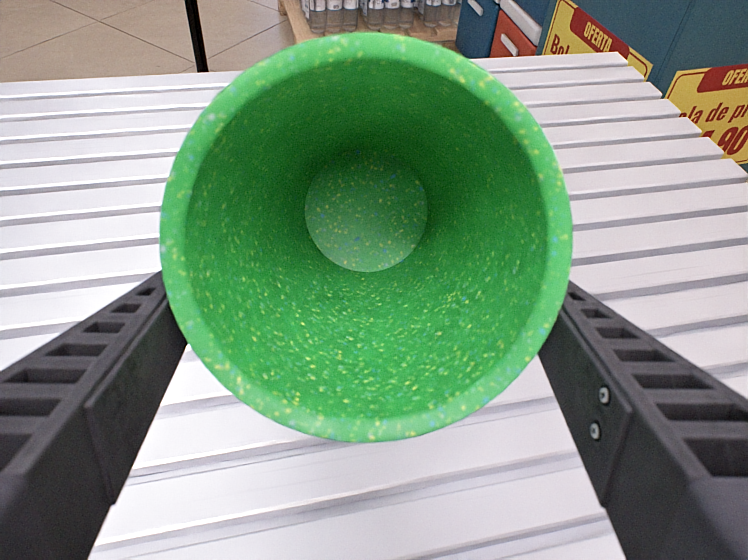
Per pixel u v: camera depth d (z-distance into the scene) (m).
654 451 0.080
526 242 0.128
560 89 0.578
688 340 0.363
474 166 0.147
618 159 0.498
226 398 0.321
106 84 0.534
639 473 0.084
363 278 0.209
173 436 0.298
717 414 0.088
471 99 0.115
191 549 0.261
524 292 0.126
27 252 0.387
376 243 0.214
